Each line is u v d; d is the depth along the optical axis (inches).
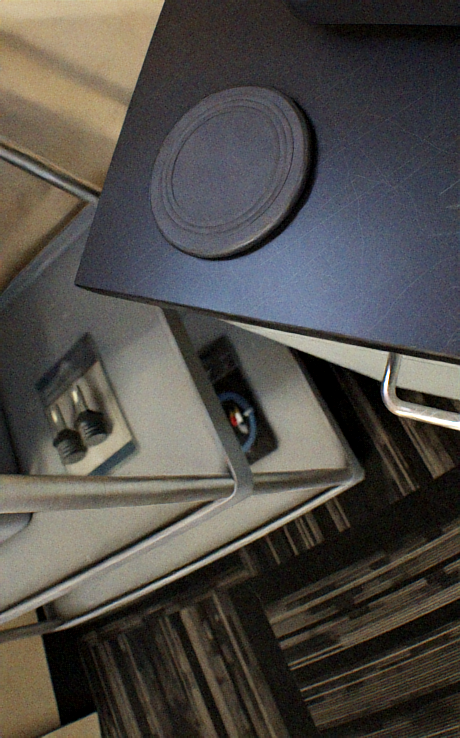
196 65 13.59
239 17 13.17
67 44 25.15
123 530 24.36
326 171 10.60
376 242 9.62
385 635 33.29
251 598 39.65
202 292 11.61
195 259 11.95
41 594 25.14
